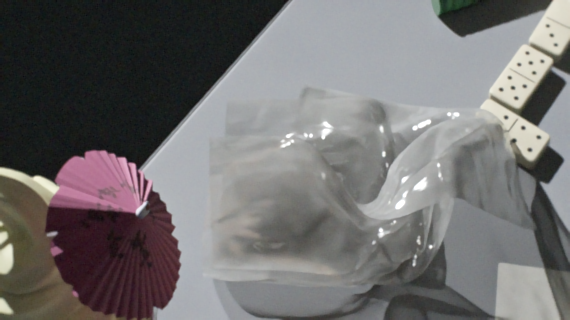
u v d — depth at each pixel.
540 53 0.746
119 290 0.494
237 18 1.866
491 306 0.643
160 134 1.722
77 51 1.830
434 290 0.650
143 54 1.822
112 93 1.774
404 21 0.779
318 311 0.643
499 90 0.728
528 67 0.739
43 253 0.502
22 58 1.823
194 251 0.670
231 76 0.752
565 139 0.714
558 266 0.657
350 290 0.651
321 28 0.776
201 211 0.687
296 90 0.743
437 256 0.664
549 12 0.769
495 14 0.781
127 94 1.772
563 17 0.766
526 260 0.660
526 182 0.694
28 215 0.501
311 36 0.772
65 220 0.491
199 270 0.662
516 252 0.664
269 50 0.765
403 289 0.651
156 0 1.896
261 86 0.746
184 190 0.697
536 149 0.699
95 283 0.490
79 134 1.726
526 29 0.771
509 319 0.637
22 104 1.765
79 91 1.778
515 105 0.720
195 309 0.646
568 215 0.679
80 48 1.834
